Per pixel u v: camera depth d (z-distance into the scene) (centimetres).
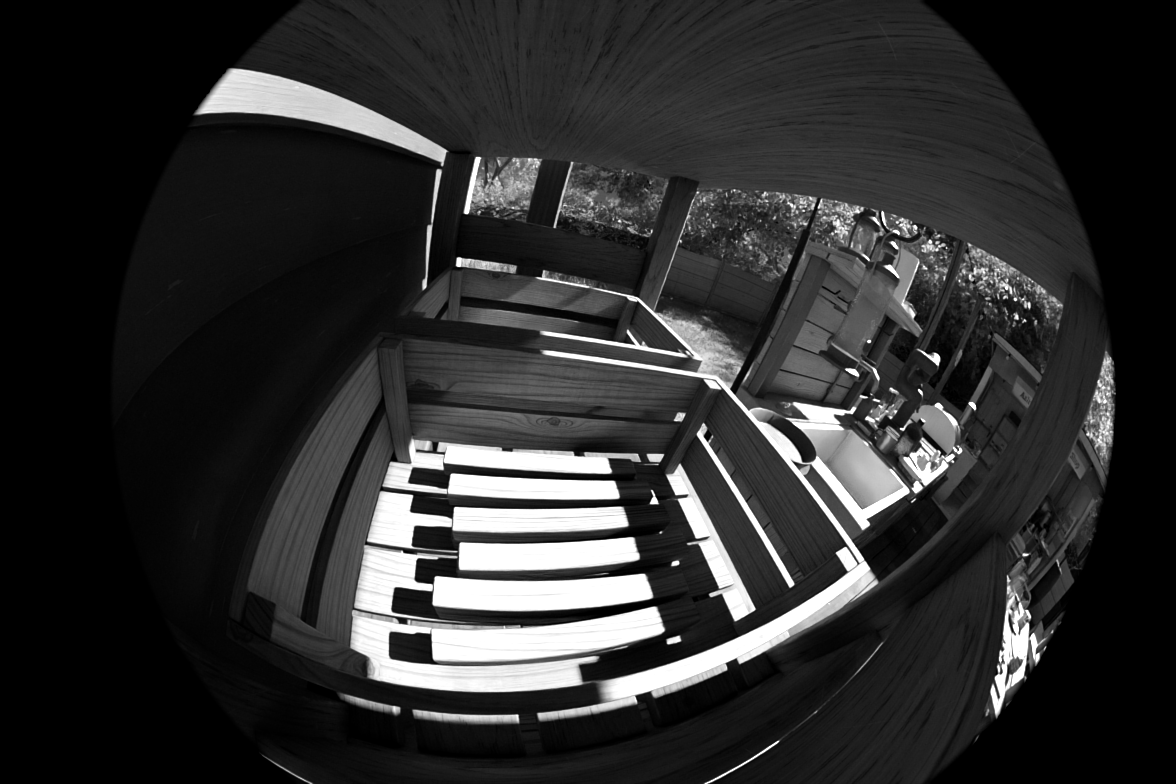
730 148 22.6
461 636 13.7
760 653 20.3
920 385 109.8
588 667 17.0
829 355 48.5
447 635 13.4
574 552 21.9
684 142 24.7
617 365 29.2
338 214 18.1
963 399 442.3
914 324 80.8
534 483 26.7
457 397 31.5
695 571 27.1
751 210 677.2
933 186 8.8
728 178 37.3
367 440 20.1
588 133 26.7
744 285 883.9
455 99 14.4
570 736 12.1
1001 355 163.8
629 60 9.7
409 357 23.1
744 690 17.3
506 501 24.8
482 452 27.7
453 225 42.4
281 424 15.1
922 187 10.1
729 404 30.8
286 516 8.1
